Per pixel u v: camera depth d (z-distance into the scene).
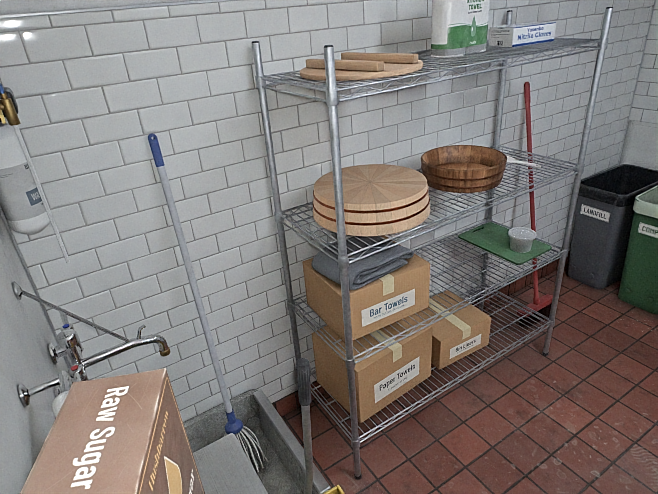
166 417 0.335
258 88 1.493
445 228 2.310
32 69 1.191
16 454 0.637
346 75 1.271
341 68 1.365
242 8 1.415
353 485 1.825
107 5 1.233
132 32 1.282
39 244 1.347
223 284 1.731
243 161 1.599
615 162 2.993
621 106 2.788
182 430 0.372
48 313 1.430
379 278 1.629
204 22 1.371
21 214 1.128
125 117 1.349
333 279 1.607
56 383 0.797
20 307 1.062
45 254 1.365
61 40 1.202
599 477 1.779
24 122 1.222
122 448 0.288
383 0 1.665
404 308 1.719
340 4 1.583
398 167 1.732
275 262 1.824
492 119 2.208
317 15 1.553
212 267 1.680
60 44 1.204
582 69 2.447
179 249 1.587
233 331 1.834
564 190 2.782
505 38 1.682
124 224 1.457
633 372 2.236
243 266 1.750
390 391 1.863
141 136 1.392
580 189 2.707
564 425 1.999
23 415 0.748
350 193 1.537
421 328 1.724
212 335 1.787
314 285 1.737
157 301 1.612
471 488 1.778
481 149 1.926
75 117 1.281
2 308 0.875
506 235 2.236
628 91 2.770
